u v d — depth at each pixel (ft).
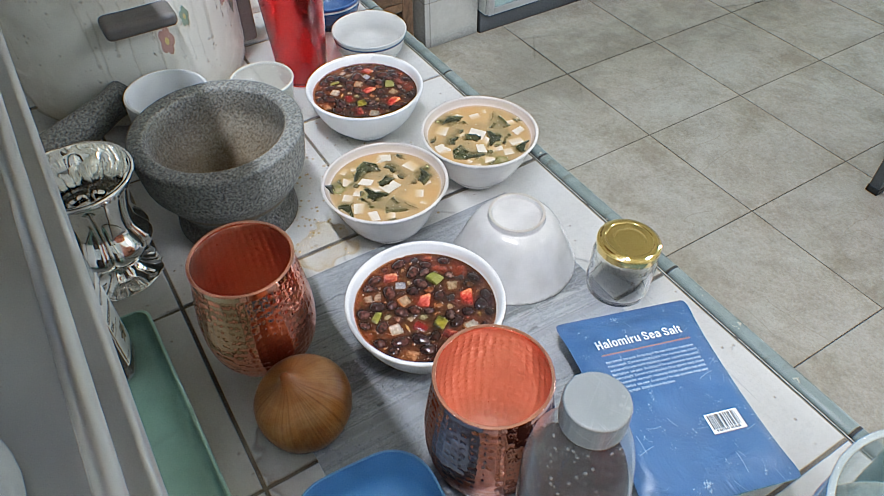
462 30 8.241
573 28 8.449
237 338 1.668
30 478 0.561
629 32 8.379
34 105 2.774
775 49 8.100
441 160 2.250
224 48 2.676
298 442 1.628
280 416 1.612
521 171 2.485
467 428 1.382
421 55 3.031
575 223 2.302
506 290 2.041
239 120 2.293
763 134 6.997
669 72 7.777
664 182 6.503
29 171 0.823
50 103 2.540
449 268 1.958
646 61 7.935
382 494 1.633
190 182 1.913
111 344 0.670
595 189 6.440
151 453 0.599
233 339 1.673
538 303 2.064
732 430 1.646
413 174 2.210
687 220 6.154
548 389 1.563
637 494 1.662
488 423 1.766
